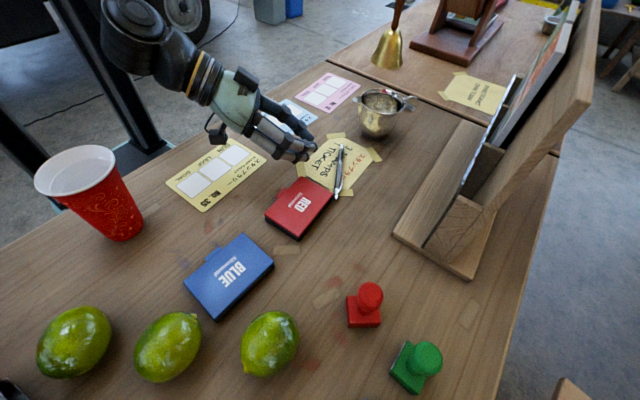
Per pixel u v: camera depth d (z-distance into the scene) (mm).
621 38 2406
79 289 330
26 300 320
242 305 326
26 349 289
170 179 443
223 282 324
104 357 287
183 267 353
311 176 461
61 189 316
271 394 273
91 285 334
